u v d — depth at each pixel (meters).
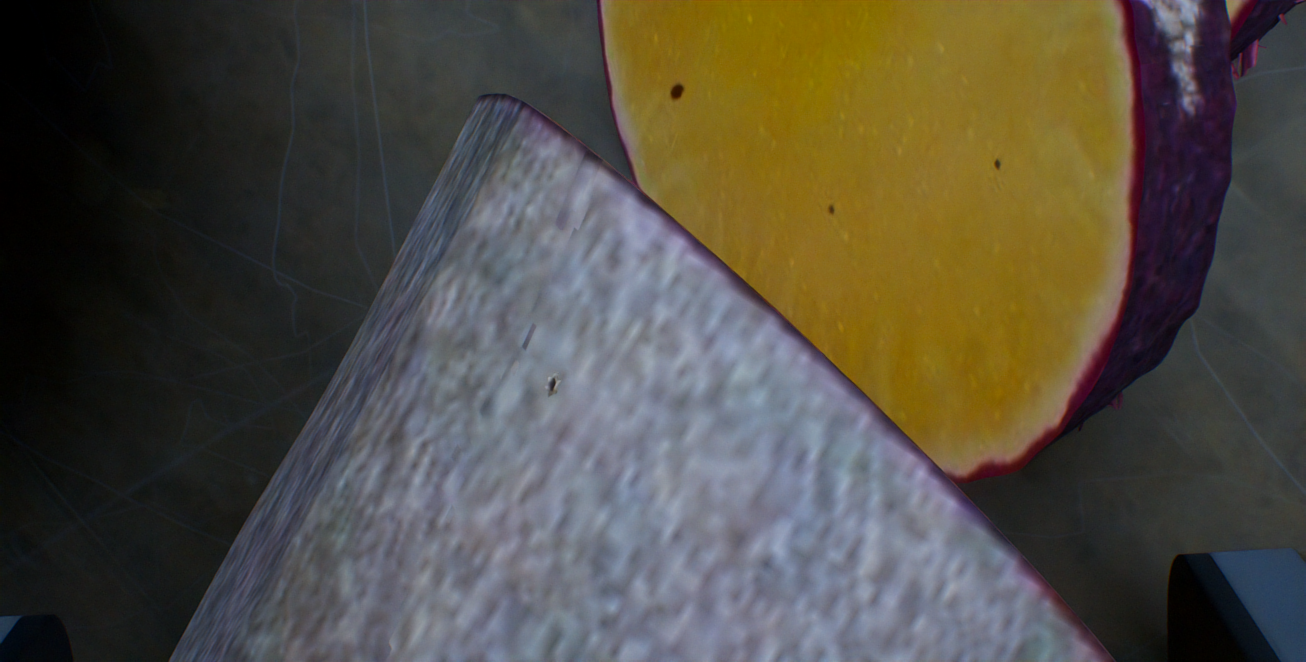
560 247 0.126
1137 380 0.191
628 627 0.118
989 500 0.197
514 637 0.120
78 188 0.202
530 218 0.129
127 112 0.198
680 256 0.122
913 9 0.141
